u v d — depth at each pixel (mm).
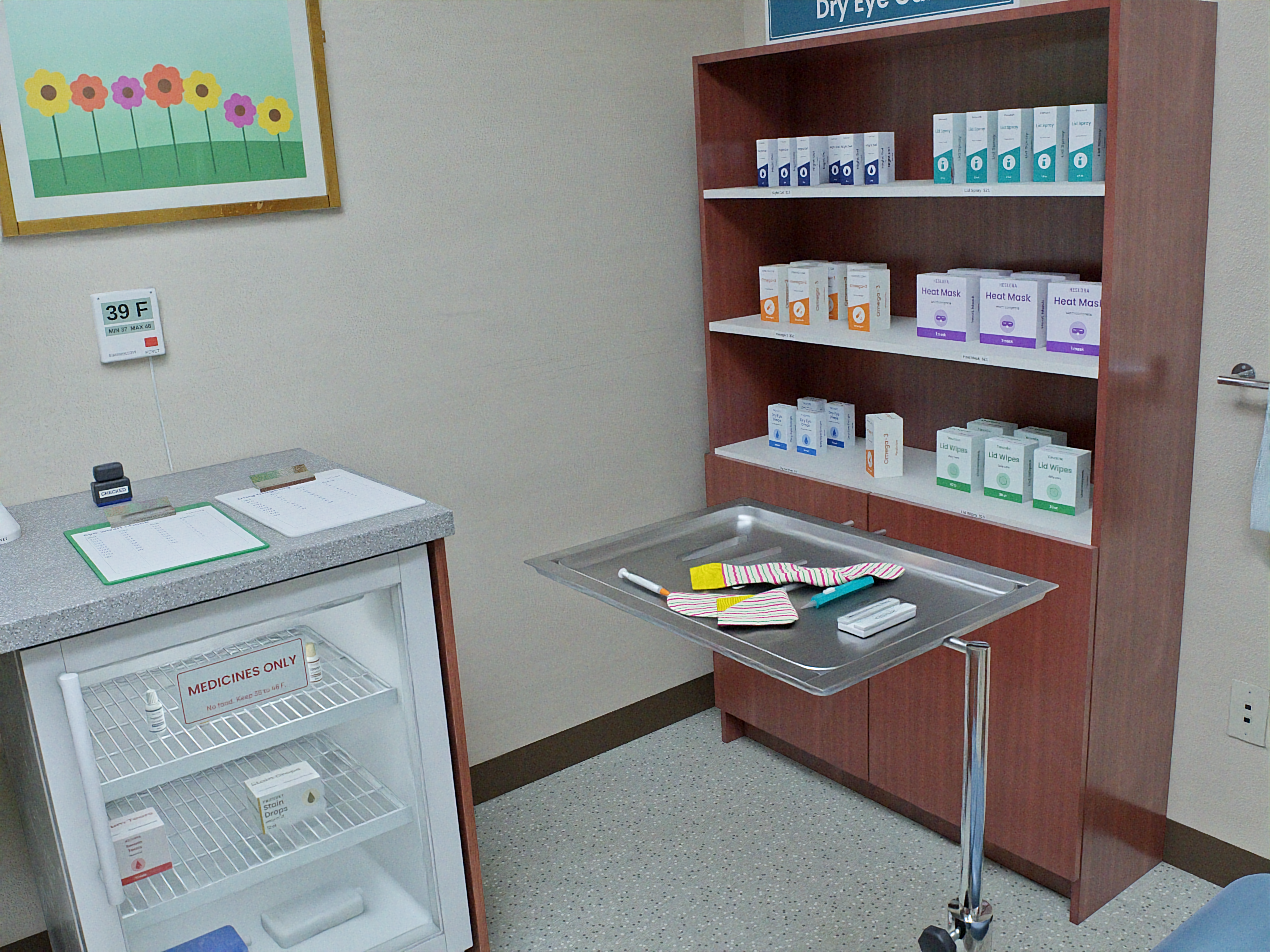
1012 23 1938
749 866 2396
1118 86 1756
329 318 2280
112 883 1553
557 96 2501
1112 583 1993
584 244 2609
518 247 2508
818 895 2287
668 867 2410
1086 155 1916
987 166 2080
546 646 2738
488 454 2553
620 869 2414
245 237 2153
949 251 2421
